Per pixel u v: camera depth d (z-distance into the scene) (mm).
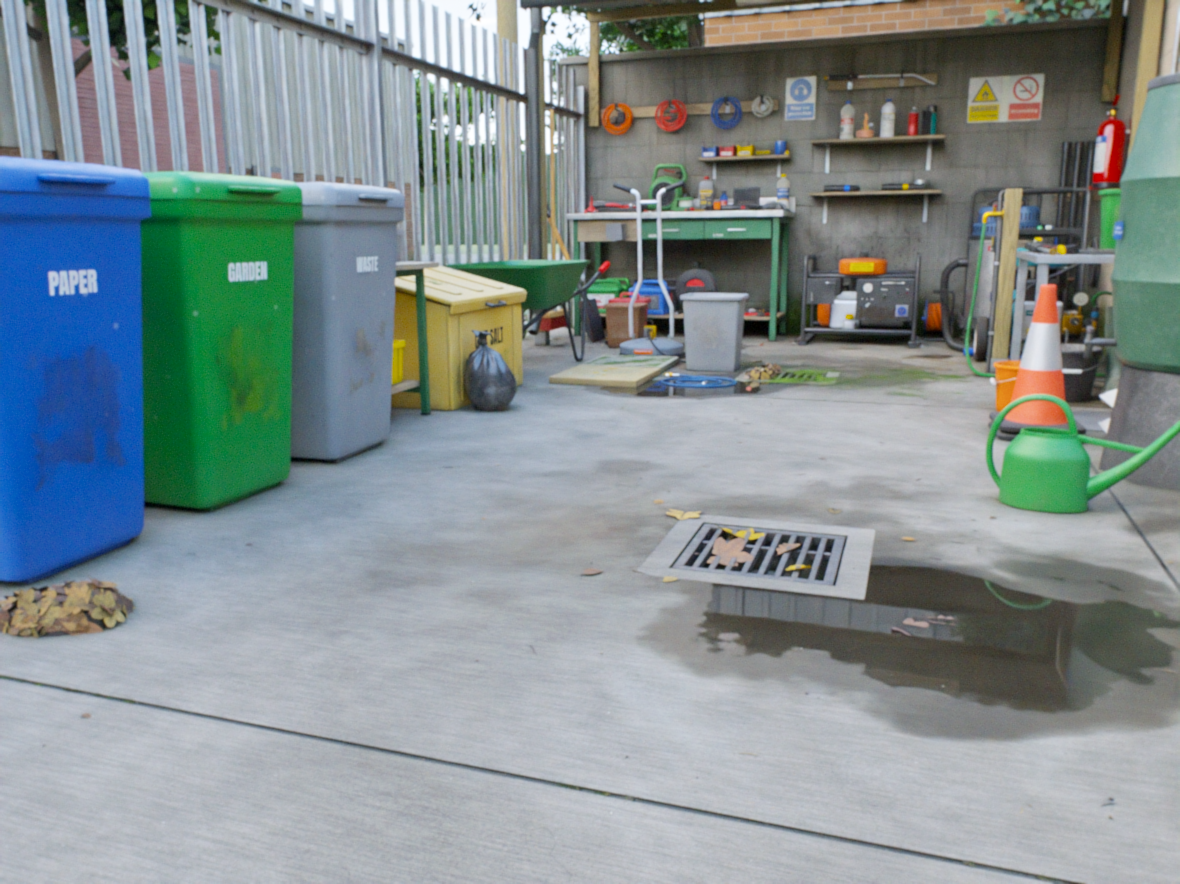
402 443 3390
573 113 6947
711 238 6407
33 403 1965
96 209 2032
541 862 1124
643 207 6872
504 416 3873
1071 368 4011
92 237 2053
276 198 2577
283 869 1116
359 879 1097
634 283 7217
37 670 1636
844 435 3452
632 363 5148
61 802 1252
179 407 2466
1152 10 4812
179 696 1538
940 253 6462
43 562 2043
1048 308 3299
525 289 4929
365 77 4390
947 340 5934
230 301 2497
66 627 1775
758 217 6278
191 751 1373
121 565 2156
